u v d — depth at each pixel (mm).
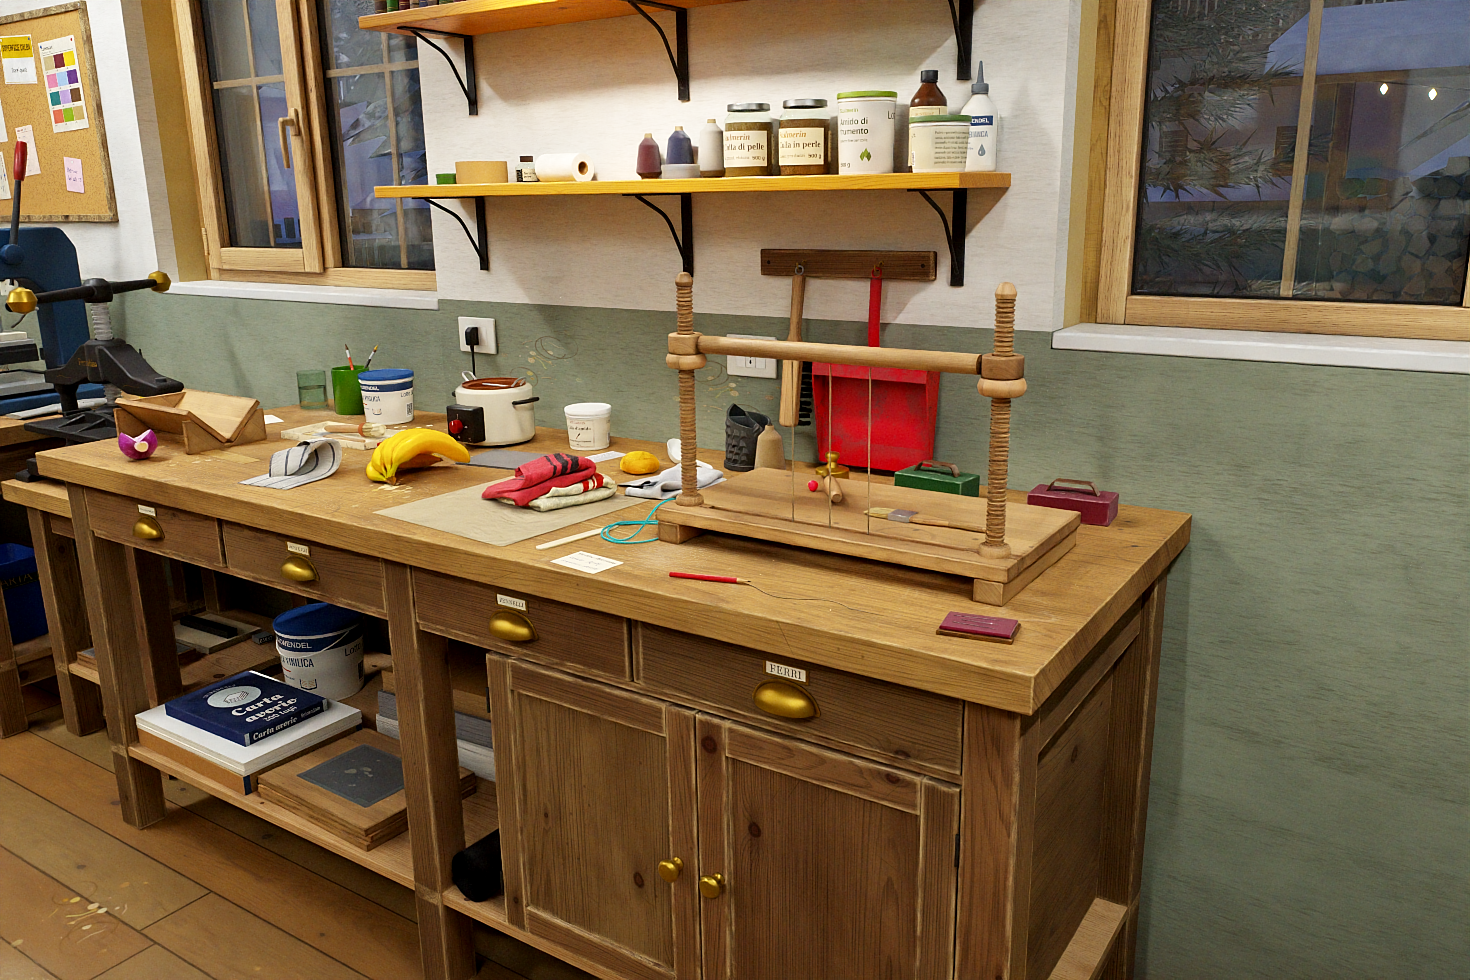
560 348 2527
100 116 3328
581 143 2369
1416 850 1759
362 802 2231
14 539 4191
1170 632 1900
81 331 3374
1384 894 1800
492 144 2508
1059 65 1800
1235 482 1790
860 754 1445
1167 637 1905
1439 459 1627
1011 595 1457
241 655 3087
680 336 1648
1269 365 1725
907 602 1455
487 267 2589
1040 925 1693
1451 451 1617
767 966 1614
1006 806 1331
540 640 1722
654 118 2253
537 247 2500
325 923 2280
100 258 3516
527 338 2577
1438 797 1725
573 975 2116
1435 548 1655
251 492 2058
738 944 1637
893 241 2025
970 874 1380
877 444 2092
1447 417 1610
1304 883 1867
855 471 2139
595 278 2427
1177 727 1929
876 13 1950
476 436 2345
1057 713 1492
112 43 3230
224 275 3419
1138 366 1834
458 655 2604
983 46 1861
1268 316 1843
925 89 1859
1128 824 1911
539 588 1637
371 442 2398
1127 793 1900
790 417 2127
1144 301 1946
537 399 2379
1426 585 1672
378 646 3151
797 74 2058
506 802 1850
